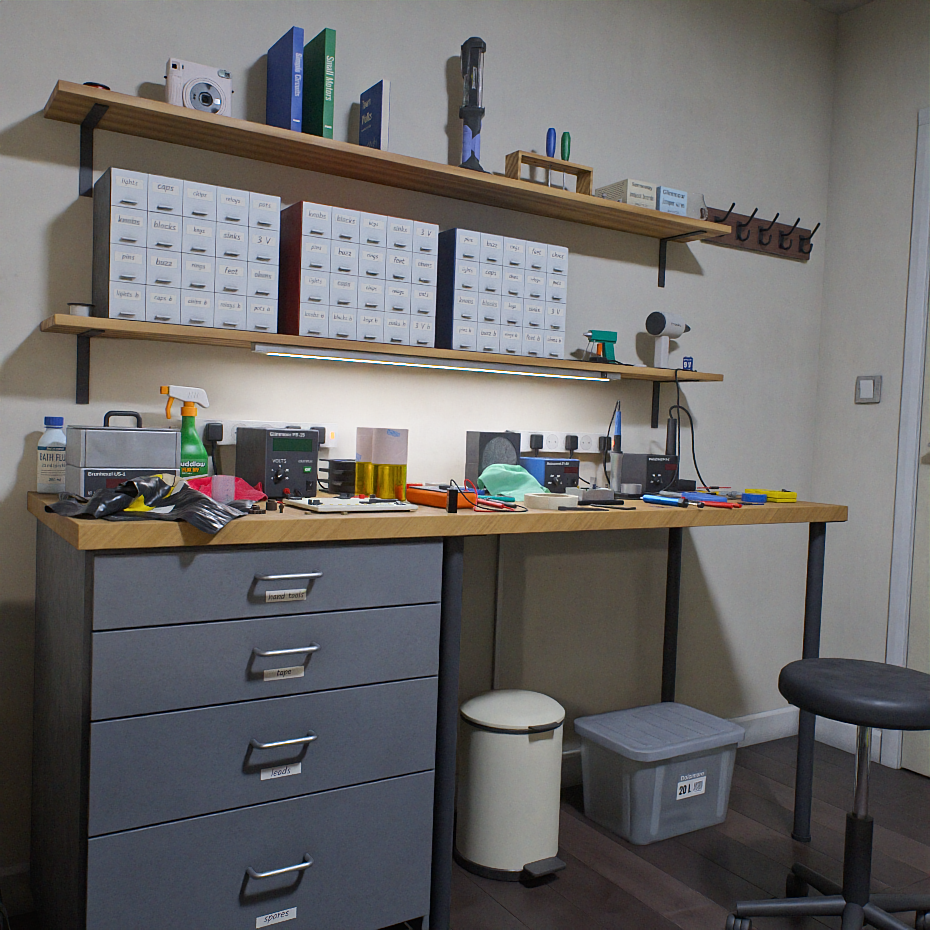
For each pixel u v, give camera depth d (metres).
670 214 2.452
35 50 1.785
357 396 2.196
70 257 1.839
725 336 2.865
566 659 2.594
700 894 2.028
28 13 1.775
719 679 2.942
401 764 1.643
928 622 2.780
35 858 1.770
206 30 1.957
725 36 2.787
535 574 2.517
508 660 2.485
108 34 1.853
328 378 2.153
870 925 1.928
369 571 1.586
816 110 3.032
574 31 2.480
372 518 1.568
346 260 1.966
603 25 2.532
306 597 1.525
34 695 1.809
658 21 2.639
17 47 1.768
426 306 2.078
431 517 1.632
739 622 2.977
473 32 2.311
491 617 2.446
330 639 1.554
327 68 1.932
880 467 2.916
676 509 1.971
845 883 1.804
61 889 1.502
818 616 2.289
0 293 1.776
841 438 3.036
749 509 2.083
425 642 1.655
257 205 1.854
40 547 1.756
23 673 1.838
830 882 1.894
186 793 1.436
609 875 2.098
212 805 1.460
